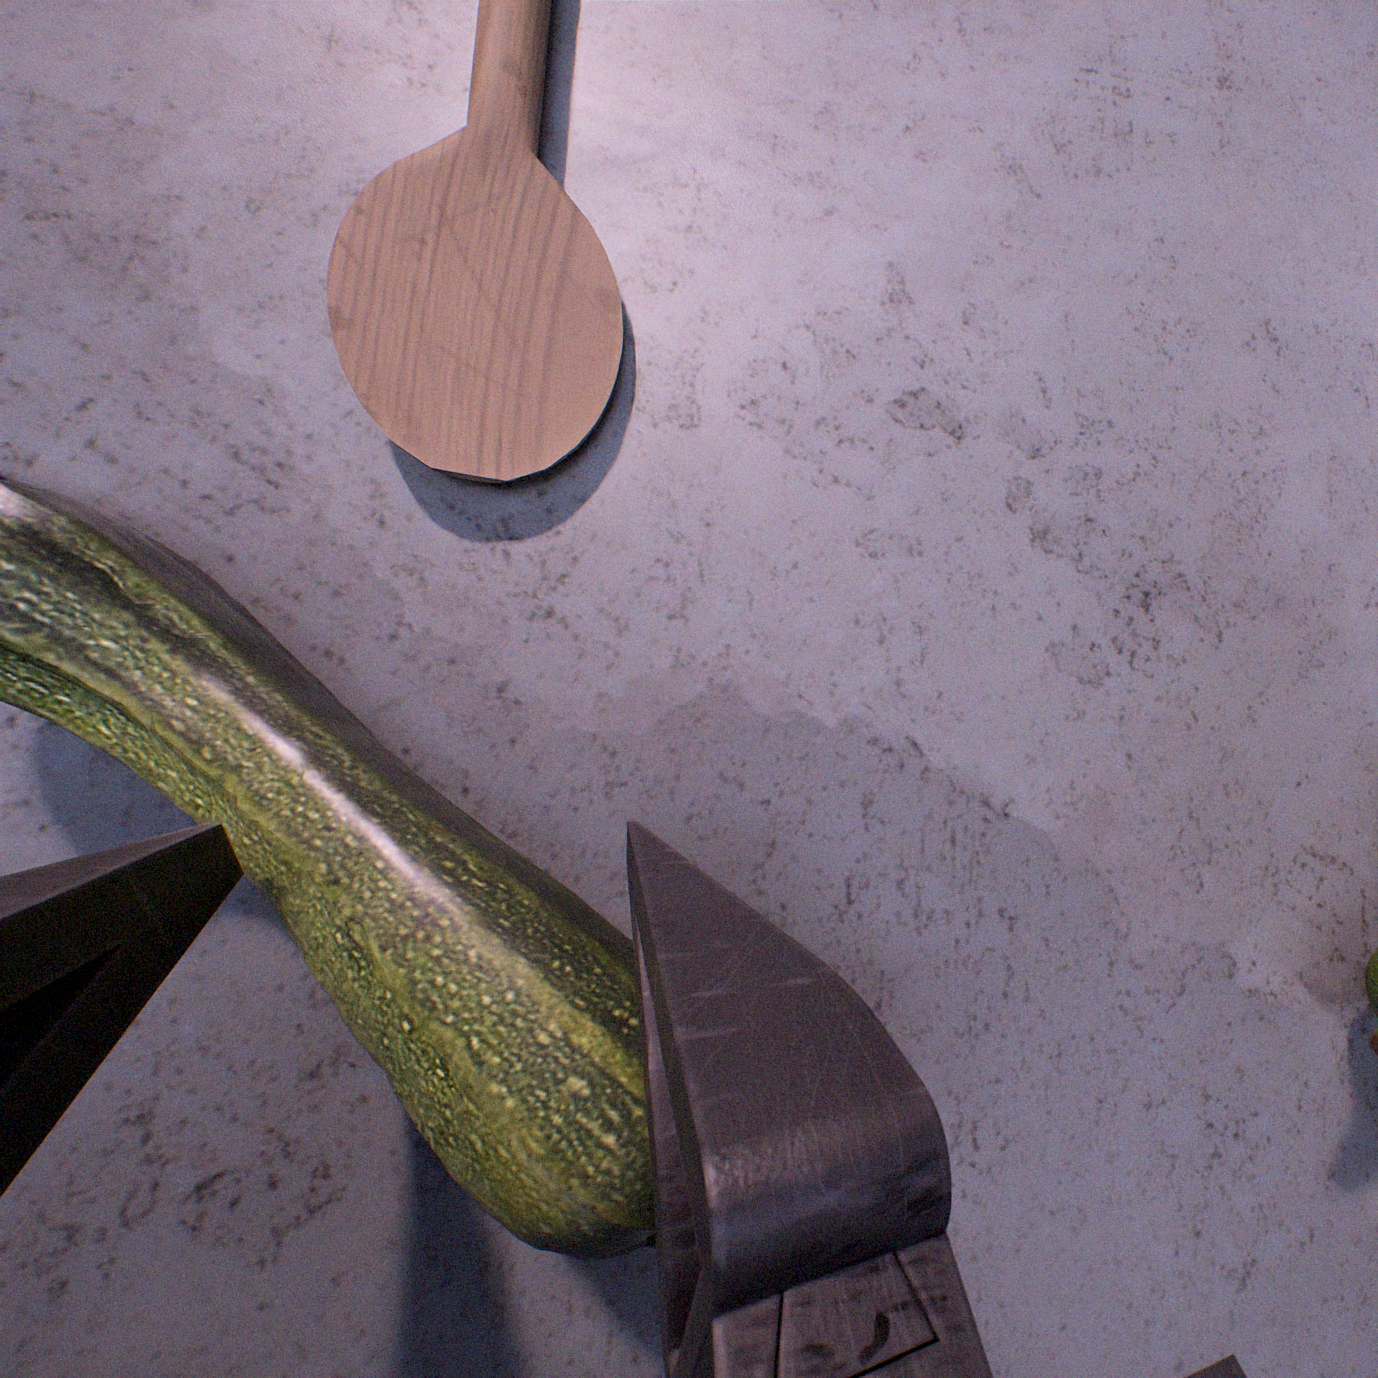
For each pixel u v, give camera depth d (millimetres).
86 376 109
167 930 72
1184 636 150
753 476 132
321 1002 106
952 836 132
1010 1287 124
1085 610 145
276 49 122
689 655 125
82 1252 96
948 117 154
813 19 149
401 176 115
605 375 124
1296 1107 142
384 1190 105
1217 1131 137
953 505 141
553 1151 77
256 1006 104
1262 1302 135
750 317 137
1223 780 148
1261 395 164
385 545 116
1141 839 142
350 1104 105
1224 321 164
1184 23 174
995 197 154
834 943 125
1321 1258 139
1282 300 169
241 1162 101
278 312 117
